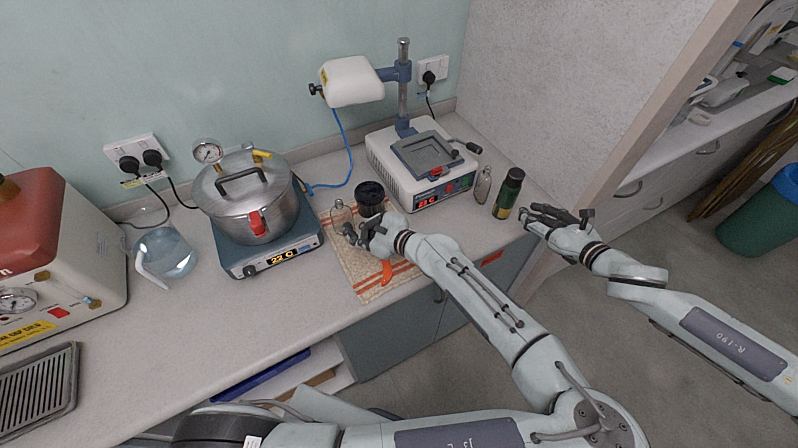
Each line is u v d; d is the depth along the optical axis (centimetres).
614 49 68.8
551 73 84.4
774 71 142.7
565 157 90.6
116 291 75.0
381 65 100.7
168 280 82.7
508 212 92.1
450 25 102.5
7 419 62.1
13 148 71.3
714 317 48.5
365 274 83.5
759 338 46.3
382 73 86.6
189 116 84.2
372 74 81.6
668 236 199.6
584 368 152.5
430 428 33.9
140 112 78.2
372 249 71.5
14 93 65.2
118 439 62.5
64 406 63.5
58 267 62.1
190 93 80.5
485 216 95.9
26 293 61.0
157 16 67.4
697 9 55.0
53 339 73.5
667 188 154.4
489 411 37.1
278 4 76.2
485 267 104.5
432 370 151.8
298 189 92.3
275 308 78.2
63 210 68.9
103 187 86.3
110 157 79.8
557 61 81.6
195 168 95.0
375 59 98.2
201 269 84.7
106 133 77.9
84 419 64.0
